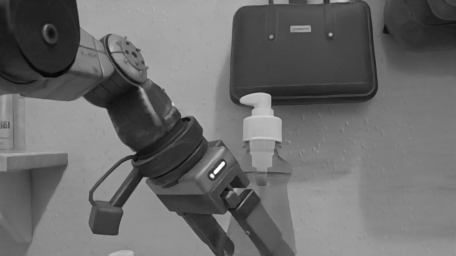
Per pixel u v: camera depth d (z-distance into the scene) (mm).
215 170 304
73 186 670
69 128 672
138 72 298
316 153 618
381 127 606
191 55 646
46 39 198
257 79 554
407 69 602
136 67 295
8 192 623
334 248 612
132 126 303
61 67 208
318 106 618
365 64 539
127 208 657
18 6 185
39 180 678
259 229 315
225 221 635
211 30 642
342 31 542
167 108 319
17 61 189
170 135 309
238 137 634
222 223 636
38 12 196
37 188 679
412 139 600
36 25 194
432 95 597
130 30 660
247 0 635
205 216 380
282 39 548
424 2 493
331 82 539
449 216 591
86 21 671
